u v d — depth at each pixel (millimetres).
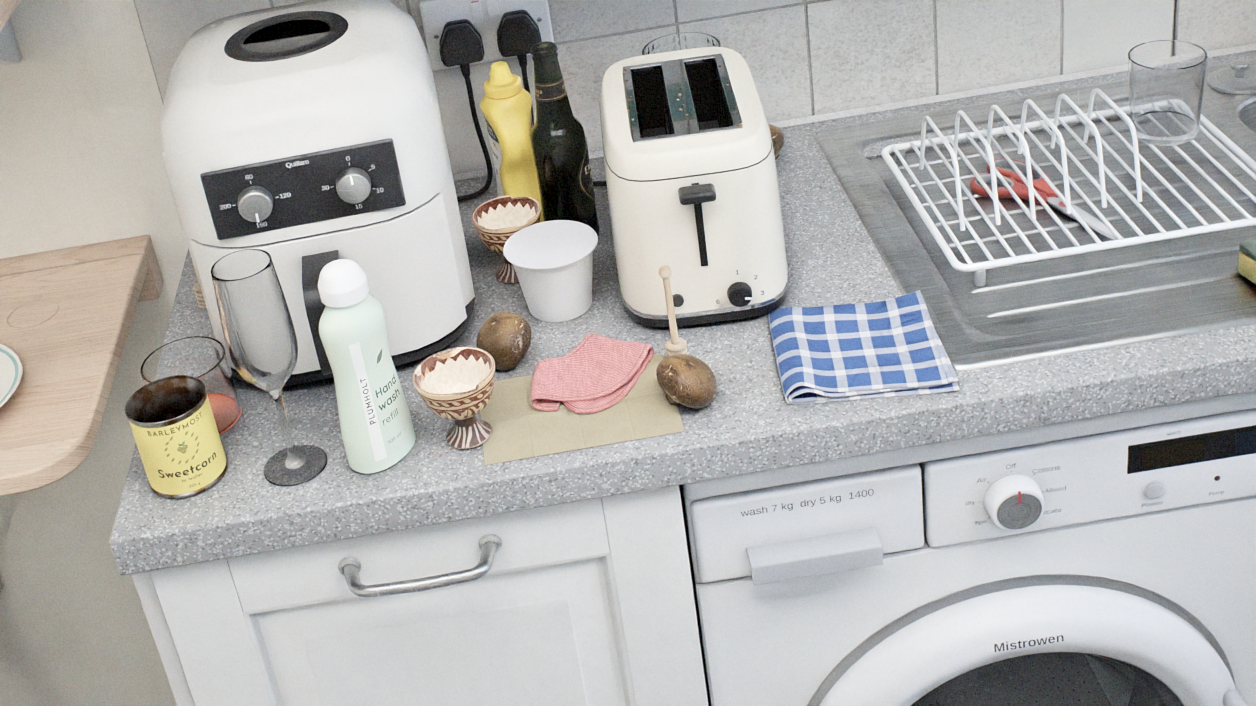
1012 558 1443
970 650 1430
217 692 1429
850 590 1447
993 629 1427
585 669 1452
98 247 1853
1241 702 1472
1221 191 1526
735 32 1795
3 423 1539
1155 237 1474
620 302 1550
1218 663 1482
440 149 1451
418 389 1334
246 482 1373
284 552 1361
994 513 1385
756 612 1451
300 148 1374
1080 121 1748
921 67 1832
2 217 1845
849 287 1512
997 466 1388
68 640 2144
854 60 1821
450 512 1338
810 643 1474
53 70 1765
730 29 1793
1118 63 1848
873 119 1830
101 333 1669
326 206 1397
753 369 1413
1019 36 1823
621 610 1419
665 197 1422
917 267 1521
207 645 1403
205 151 1375
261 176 1376
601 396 1400
